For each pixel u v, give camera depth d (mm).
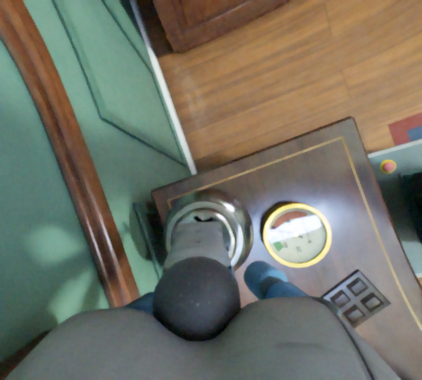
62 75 324
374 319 373
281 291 139
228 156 1179
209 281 55
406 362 371
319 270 378
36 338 169
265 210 384
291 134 1144
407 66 1088
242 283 392
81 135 281
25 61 252
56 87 269
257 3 998
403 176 860
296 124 1140
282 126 1147
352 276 370
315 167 373
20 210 192
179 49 1085
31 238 192
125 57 678
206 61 1175
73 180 251
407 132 1091
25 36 262
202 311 52
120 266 264
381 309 368
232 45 1159
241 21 1057
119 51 640
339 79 1115
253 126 1162
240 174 386
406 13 1086
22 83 249
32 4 332
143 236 384
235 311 56
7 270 169
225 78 1168
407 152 864
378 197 366
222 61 1167
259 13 1118
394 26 1090
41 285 187
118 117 442
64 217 233
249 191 385
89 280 237
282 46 1136
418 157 862
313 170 374
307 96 1131
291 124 1143
